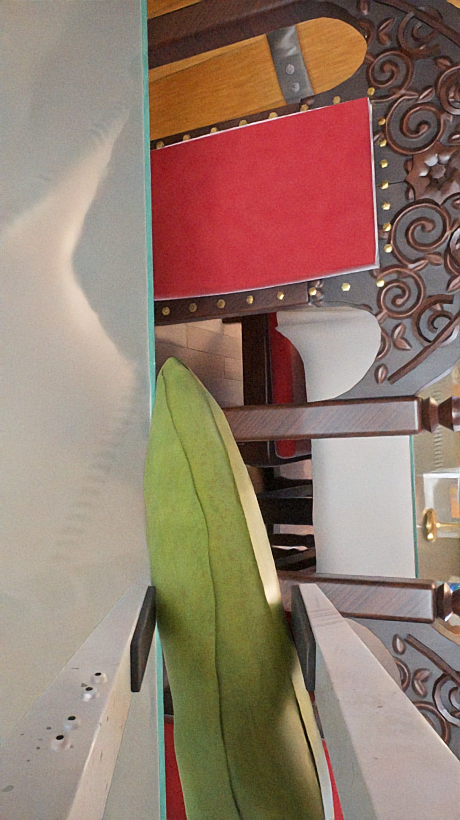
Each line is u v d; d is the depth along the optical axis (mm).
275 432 569
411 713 104
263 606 155
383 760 92
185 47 630
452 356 514
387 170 538
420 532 1079
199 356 1867
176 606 158
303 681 150
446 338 515
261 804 124
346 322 1080
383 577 571
